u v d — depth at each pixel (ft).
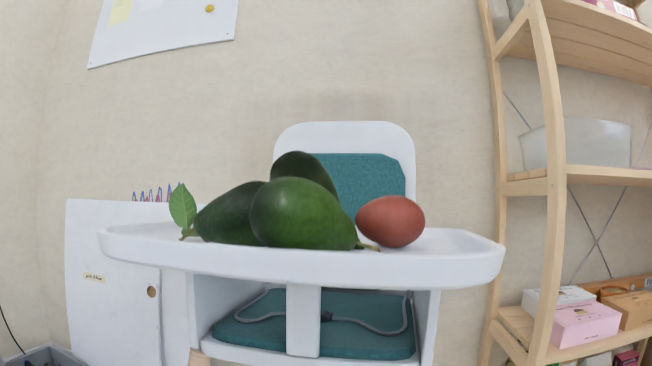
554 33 2.019
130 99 3.288
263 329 1.662
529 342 1.841
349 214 2.419
